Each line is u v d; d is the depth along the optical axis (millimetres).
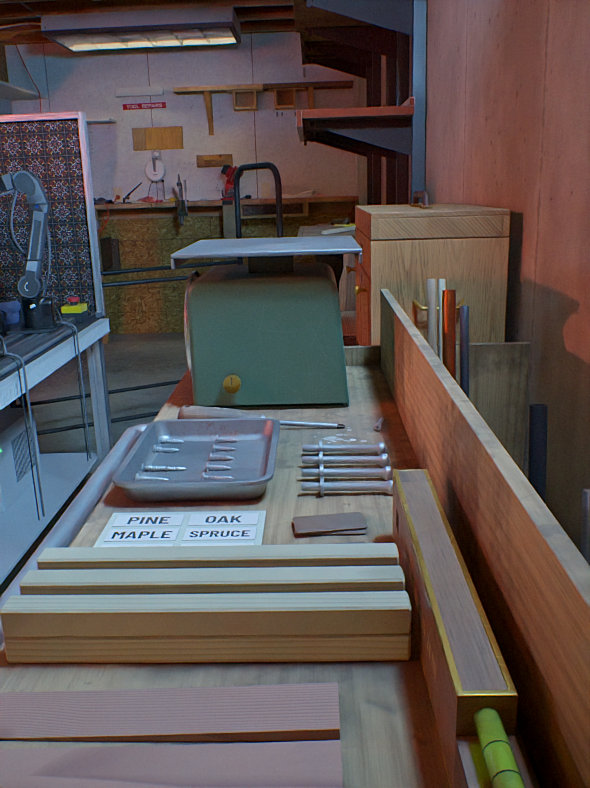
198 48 5602
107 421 2635
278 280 914
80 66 5659
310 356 937
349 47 3615
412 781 355
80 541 613
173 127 5744
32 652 451
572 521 1041
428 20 2171
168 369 4952
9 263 2546
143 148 5794
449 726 349
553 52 1068
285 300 919
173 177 5869
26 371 1814
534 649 357
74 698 417
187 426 843
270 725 386
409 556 495
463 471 525
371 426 881
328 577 471
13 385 1727
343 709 406
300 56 5598
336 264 4423
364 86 4770
